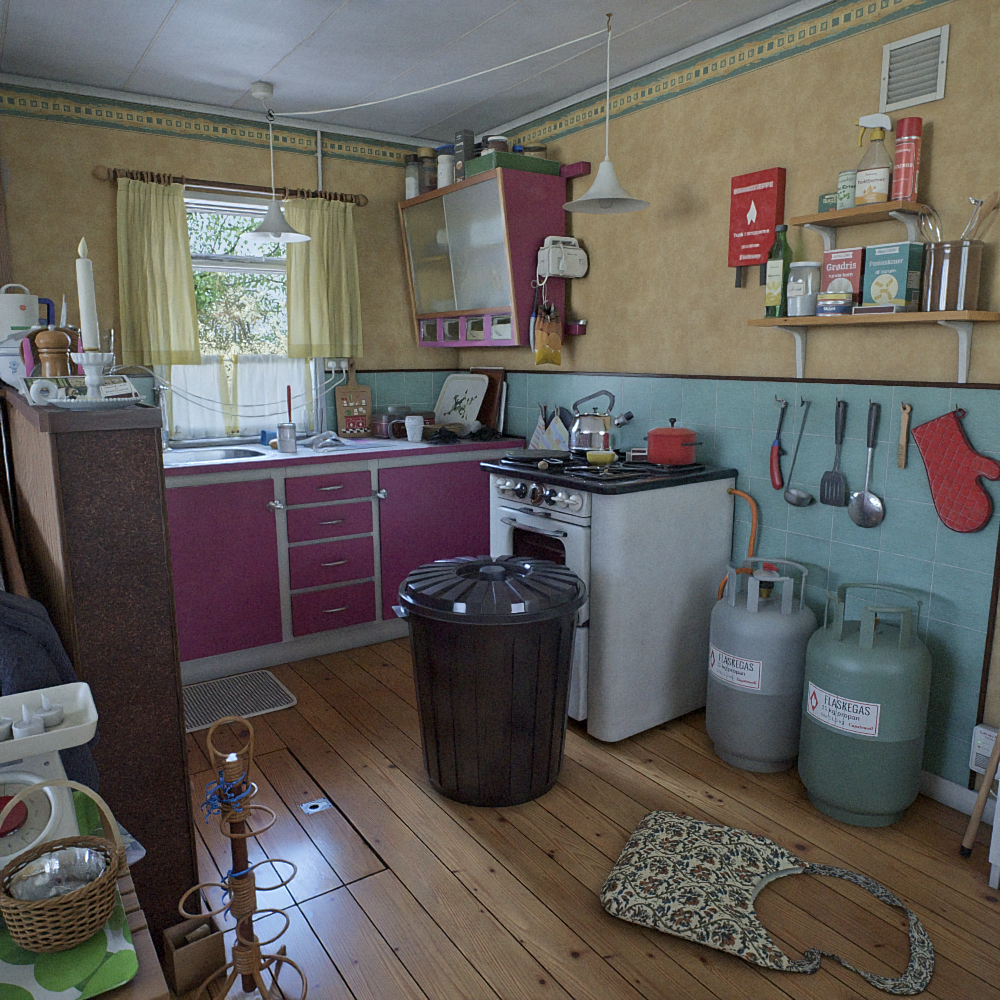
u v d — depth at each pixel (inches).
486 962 61.75
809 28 86.93
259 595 116.46
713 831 74.06
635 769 90.68
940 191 77.37
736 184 95.35
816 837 77.59
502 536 105.56
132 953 33.69
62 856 36.65
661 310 109.90
